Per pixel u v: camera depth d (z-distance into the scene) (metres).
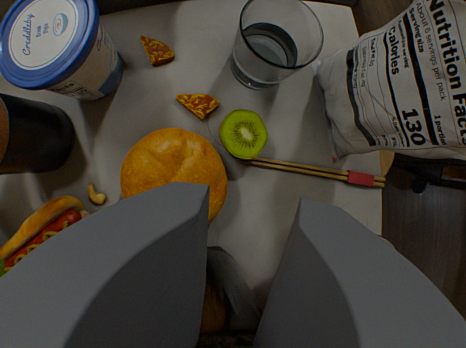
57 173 0.225
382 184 0.302
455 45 0.098
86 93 0.185
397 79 0.149
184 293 0.055
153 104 0.241
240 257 0.277
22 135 0.141
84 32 0.124
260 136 0.234
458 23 0.091
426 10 0.105
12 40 0.111
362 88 0.183
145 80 0.237
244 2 0.247
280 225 0.283
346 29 0.277
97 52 0.150
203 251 0.074
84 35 0.123
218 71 0.251
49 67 0.121
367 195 0.306
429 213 1.313
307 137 0.279
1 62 0.110
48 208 0.188
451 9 0.091
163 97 0.243
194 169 0.207
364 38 0.178
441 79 0.117
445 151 0.136
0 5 0.148
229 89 0.256
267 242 0.282
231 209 0.269
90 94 0.193
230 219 0.270
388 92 0.161
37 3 0.111
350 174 0.287
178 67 0.242
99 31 0.142
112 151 0.237
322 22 0.269
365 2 1.072
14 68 0.114
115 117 0.234
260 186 0.273
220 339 0.114
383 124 0.179
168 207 0.051
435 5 0.098
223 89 0.254
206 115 0.253
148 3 0.251
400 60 0.142
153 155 0.201
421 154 0.158
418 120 0.146
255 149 0.235
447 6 0.092
